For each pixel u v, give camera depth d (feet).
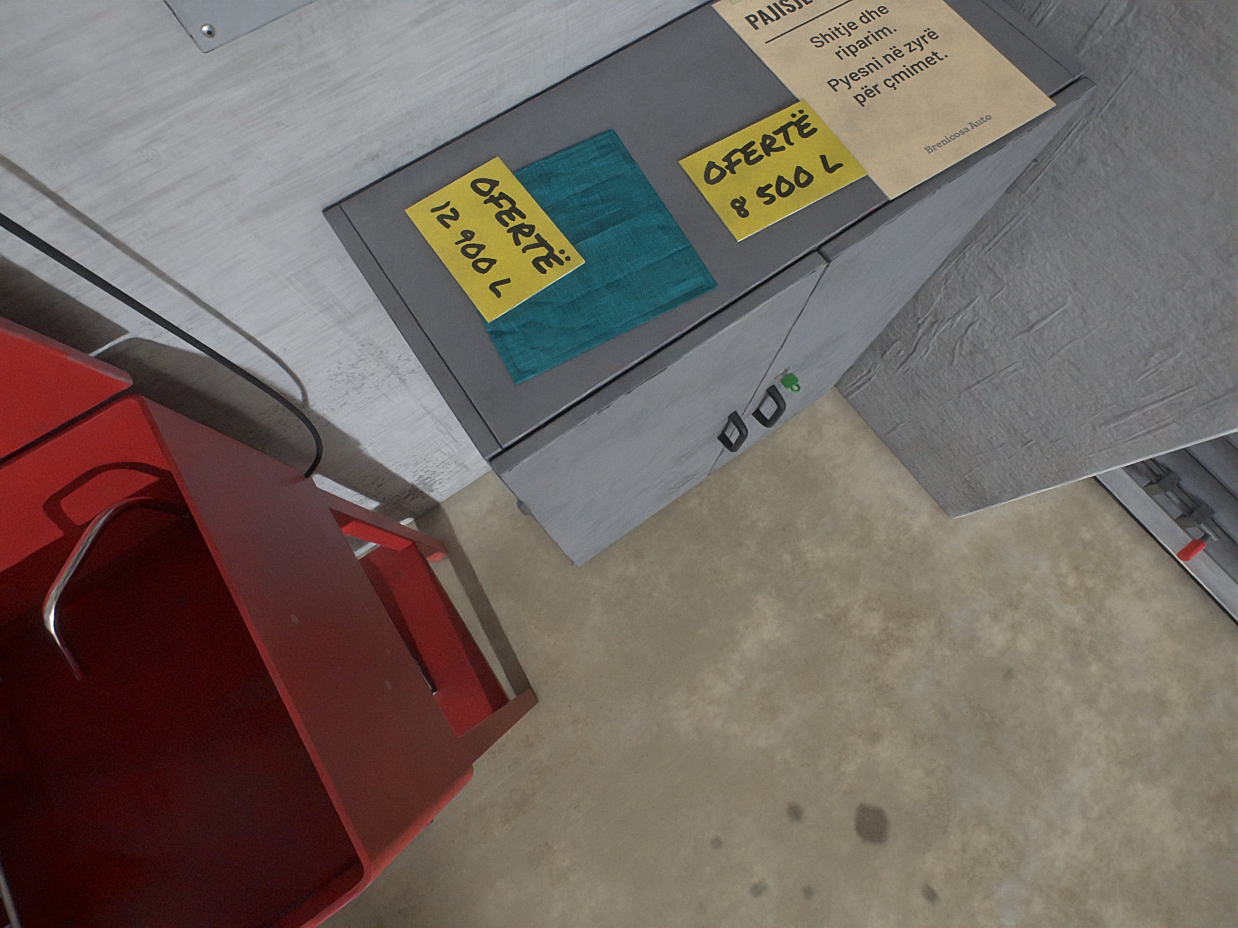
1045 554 4.190
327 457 2.904
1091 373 2.654
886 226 1.720
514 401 1.552
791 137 1.780
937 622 4.066
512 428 1.530
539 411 1.543
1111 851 3.655
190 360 1.914
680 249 1.677
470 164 1.779
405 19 1.450
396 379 2.706
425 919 3.603
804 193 1.721
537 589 4.170
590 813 3.757
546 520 2.228
